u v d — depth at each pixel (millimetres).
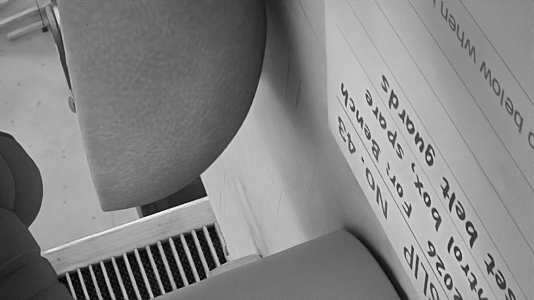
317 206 330
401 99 208
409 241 235
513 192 167
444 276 218
